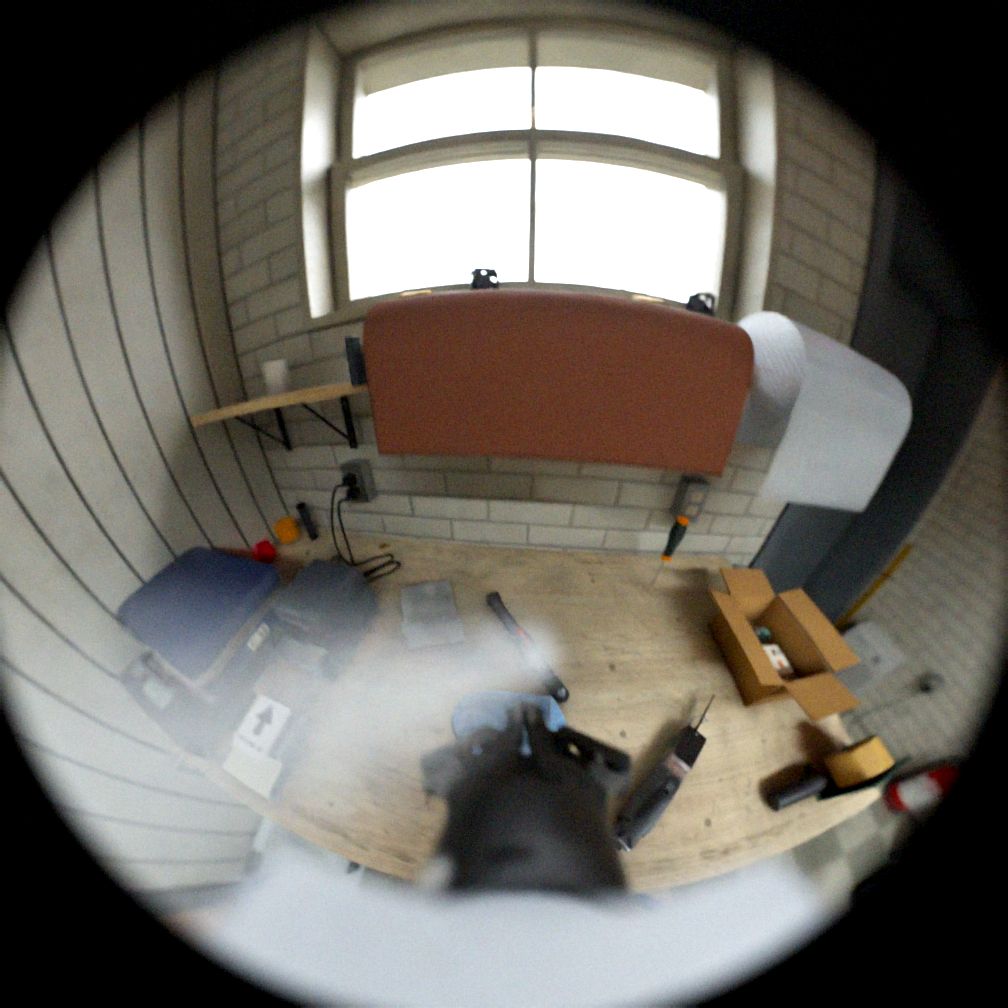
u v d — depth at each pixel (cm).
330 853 34.5
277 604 34.8
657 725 30.4
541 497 63.5
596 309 20.1
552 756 10.7
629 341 20.6
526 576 61.8
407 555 67.8
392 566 63.8
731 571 44.5
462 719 32.5
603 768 10.2
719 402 21.6
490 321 21.4
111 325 16.8
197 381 39.3
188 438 40.0
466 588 58.2
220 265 34.7
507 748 11.8
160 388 30.7
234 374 49.2
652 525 64.2
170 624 23.7
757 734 24.7
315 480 68.4
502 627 49.1
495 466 60.4
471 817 5.8
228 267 34.7
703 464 25.5
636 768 25.5
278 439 57.4
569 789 6.9
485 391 24.8
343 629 39.1
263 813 16.5
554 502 64.2
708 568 61.4
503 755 11.1
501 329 21.6
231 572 35.6
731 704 30.3
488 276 40.4
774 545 60.4
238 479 56.5
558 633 47.7
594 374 22.6
